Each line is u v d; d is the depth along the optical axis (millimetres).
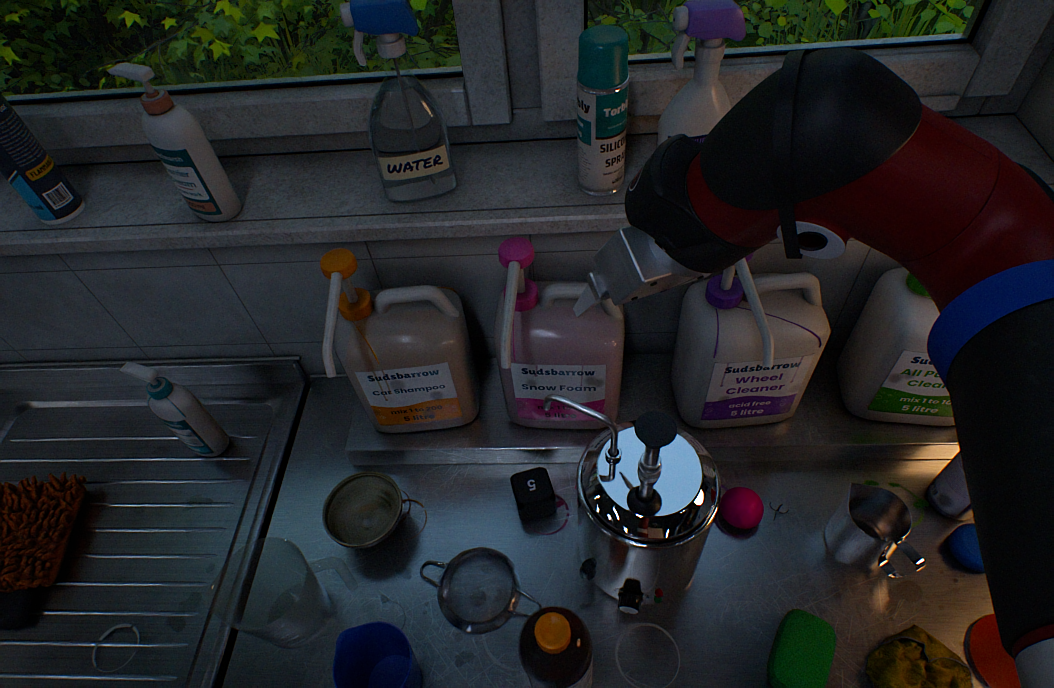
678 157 461
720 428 1039
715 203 428
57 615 993
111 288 1070
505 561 972
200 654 932
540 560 977
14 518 1061
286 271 1025
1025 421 291
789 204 385
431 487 1071
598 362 906
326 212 934
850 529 879
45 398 1266
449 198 931
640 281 513
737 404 977
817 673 815
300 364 1221
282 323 1127
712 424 1021
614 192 904
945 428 1005
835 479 1020
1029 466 279
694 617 907
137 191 1009
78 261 1023
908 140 356
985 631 850
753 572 939
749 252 468
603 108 798
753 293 760
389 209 926
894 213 377
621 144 851
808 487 1015
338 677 802
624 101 805
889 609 892
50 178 931
